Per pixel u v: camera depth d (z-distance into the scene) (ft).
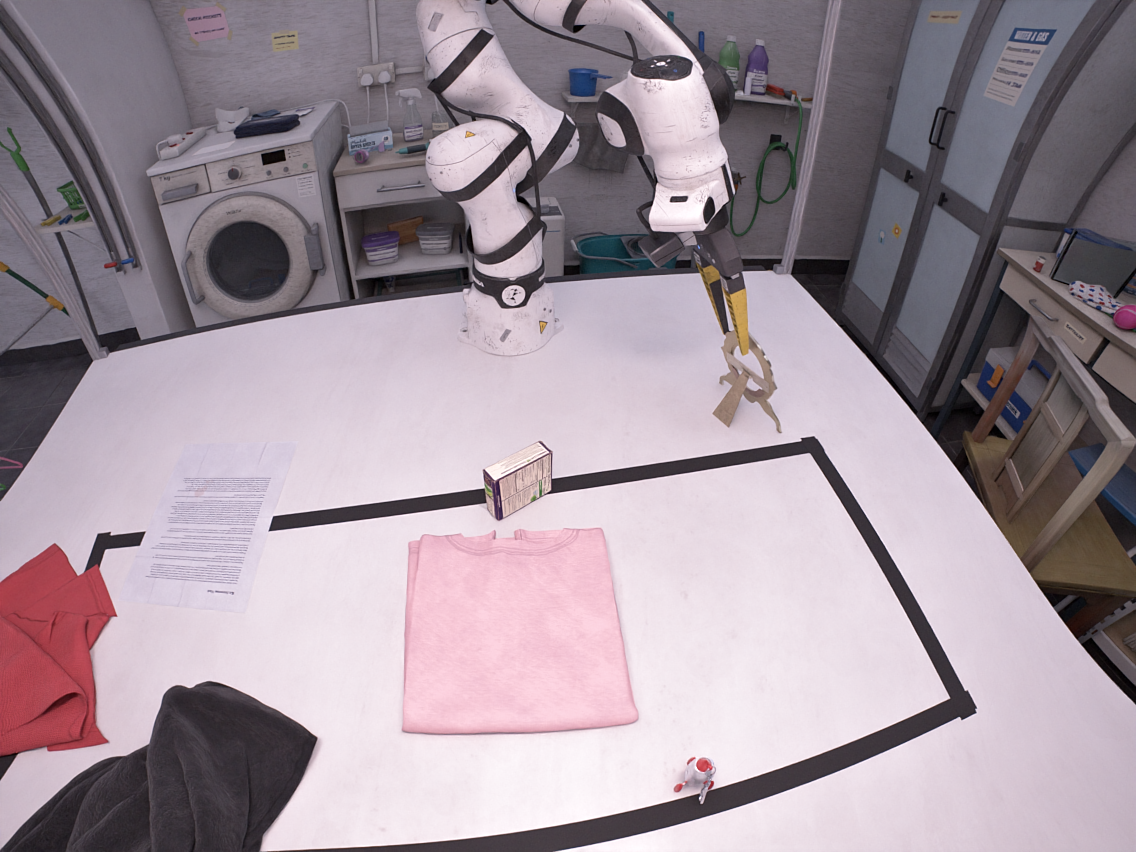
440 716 1.812
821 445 2.887
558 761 1.782
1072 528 3.793
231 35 5.678
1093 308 4.347
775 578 2.319
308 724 1.802
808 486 2.685
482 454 2.777
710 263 2.405
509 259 2.978
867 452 2.861
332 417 2.932
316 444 2.790
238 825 1.430
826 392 3.199
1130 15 3.919
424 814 1.618
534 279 3.116
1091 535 3.738
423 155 6.324
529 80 7.061
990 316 5.605
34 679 1.700
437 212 8.060
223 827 1.375
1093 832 1.526
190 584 2.158
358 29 6.061
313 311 3.685
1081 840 1.510
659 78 1.811
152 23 5.290
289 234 5.822
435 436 2.854
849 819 1.592
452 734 1.832
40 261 2.778
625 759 1.791
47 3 4.026
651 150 2.091
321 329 3.512
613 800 1.686
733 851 1.546
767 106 7.795
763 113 7.871
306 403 3.007
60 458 2.633
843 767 1.731
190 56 5.712
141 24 5.099
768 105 7.785
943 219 5.970
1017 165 4.684
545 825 1.619
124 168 4.787
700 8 6.624
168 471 2.612
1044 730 1.752
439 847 1.541
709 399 3.113
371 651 2.036
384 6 5.932
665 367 3.298
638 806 1.671
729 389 3.180
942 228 6.026
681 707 1.928
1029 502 3.999
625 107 2.036
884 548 2.422
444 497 2.582
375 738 1.796
